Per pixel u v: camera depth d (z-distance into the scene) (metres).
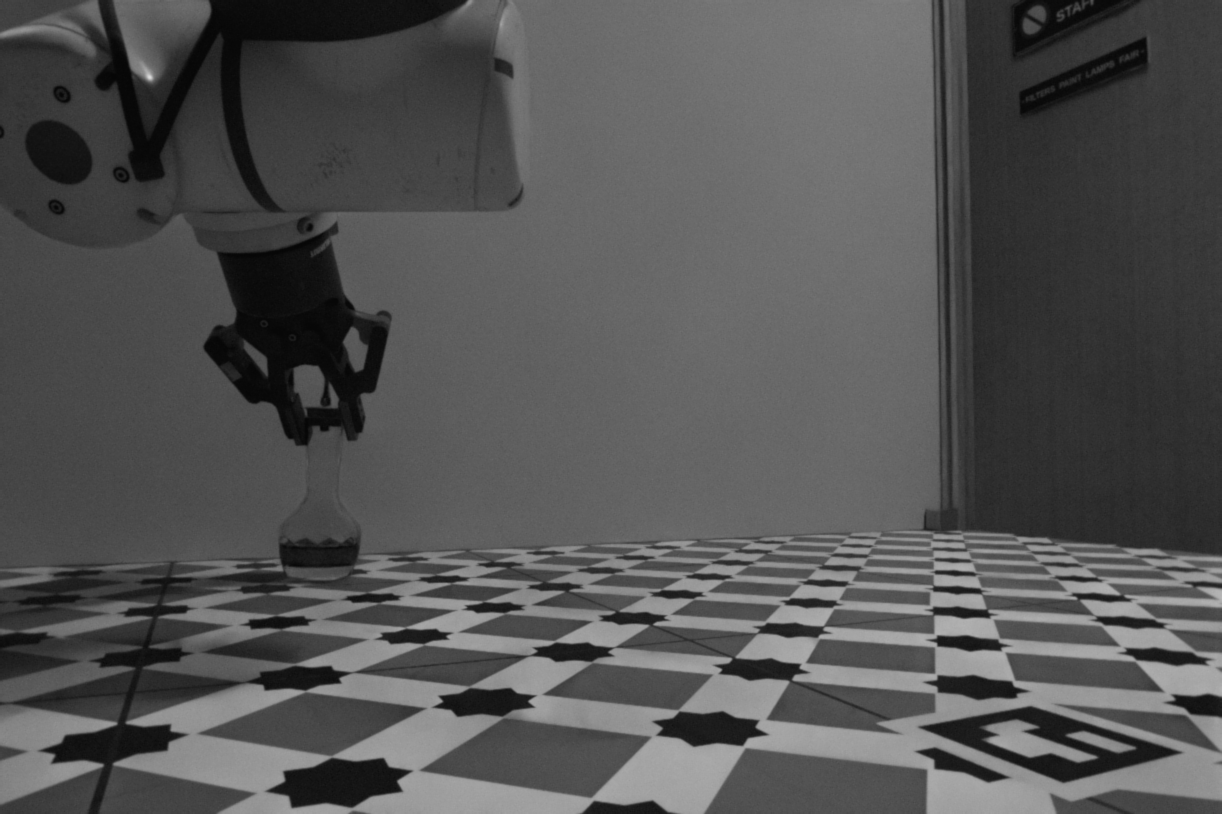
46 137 0.371
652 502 0.969
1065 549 0.906
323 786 0.262
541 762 0.285
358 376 0.658
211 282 0.791
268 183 0.401
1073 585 0.663
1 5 0.730
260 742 0.301
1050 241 1.346
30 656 0.418
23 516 0.723
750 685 0.380
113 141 0.372
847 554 0.860
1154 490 1.184
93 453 0.746
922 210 1.155
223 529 0.787
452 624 0.508
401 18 0.360
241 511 0.794
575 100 0.951
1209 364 1.120
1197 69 1.141
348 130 0.381
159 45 0.379
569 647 0.451
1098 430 1.264
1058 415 1.327
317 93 0.376
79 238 0.398
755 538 1.014
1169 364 1.169
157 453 0.767
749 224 1.038
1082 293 1.293
